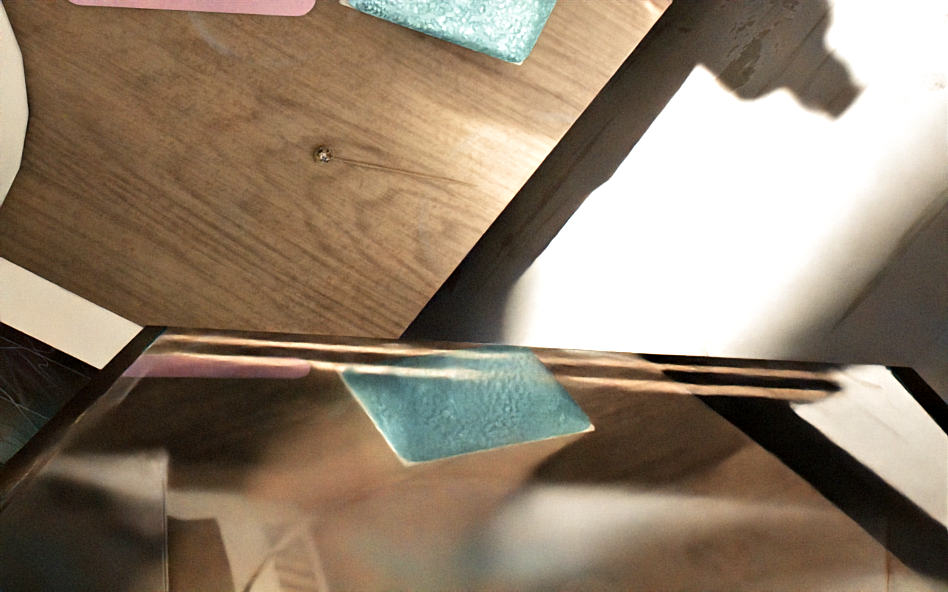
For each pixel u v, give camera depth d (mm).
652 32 516
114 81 452
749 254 407
